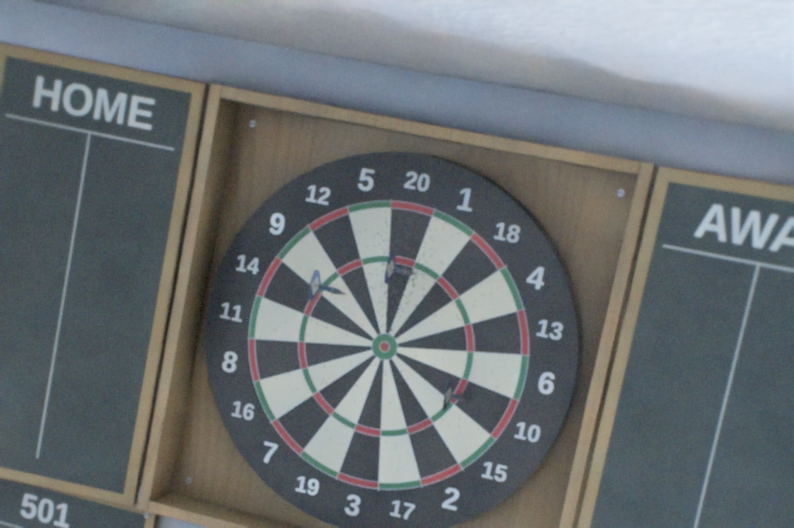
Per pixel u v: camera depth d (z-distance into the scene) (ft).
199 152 5.930
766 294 4.994
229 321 5.786
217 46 5.867
